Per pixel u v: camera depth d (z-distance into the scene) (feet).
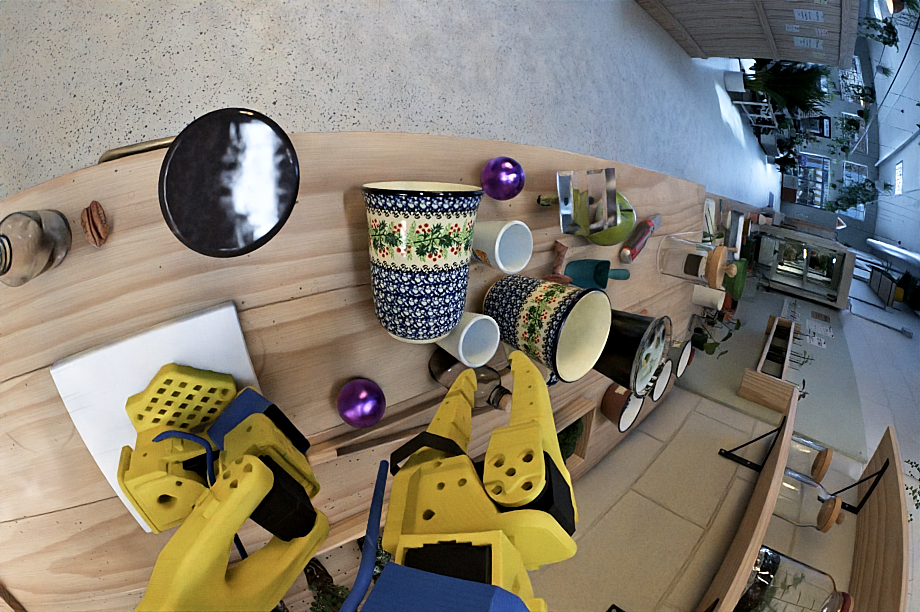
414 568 0.257
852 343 4.204
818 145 33.900
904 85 11.360
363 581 0.239
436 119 4.084
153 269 0.577
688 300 2.920
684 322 2.997
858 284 9.185
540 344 1.015
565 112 5.511
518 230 1.051
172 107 2.160
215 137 0.268
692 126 9.502
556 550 0.342
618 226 1.341
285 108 2.928
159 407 0.564
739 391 3.115
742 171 16.110
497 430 0.410
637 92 6.865
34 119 1.039
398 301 0.813
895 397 2.511
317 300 0.875
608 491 2.239
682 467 2.369
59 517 0.394
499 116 4.677
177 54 1.964
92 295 0.478
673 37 7.564
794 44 5.156
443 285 0.815
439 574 0.248
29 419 0.352
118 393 0.525
